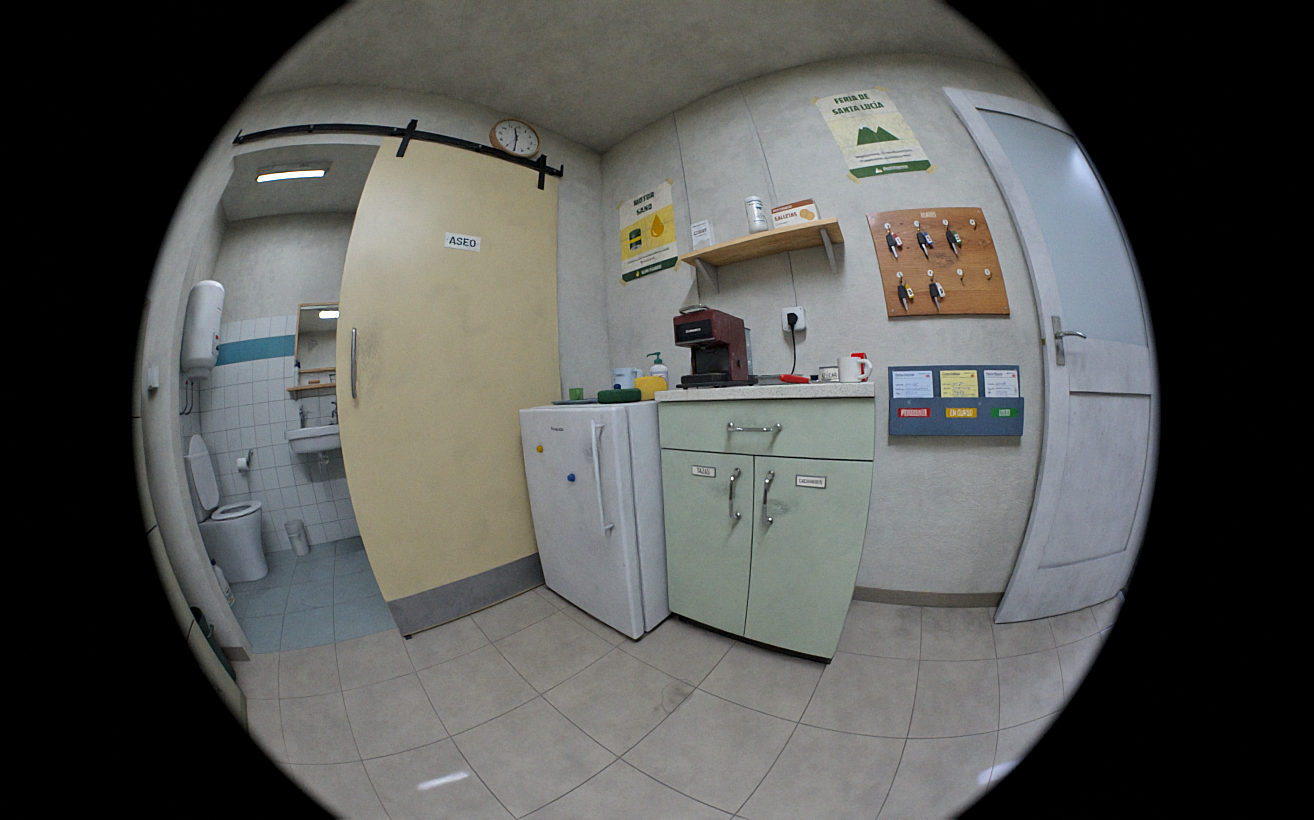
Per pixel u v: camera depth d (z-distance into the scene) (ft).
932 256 2.262
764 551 2.548
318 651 1.629
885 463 2.995
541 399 4.485
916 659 1.782
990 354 2.012
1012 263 1.551
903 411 2.714
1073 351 0.955
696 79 3.199
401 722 1.320
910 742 0.852
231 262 1.904
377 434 2.746
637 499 3.049
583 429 3.113
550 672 2.573
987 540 2.031
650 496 3.195
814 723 1.565
